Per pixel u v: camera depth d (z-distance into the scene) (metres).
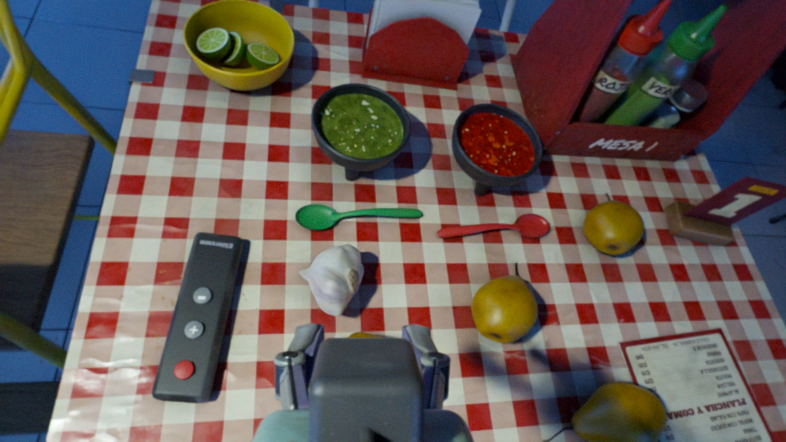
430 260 0.485
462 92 0.609
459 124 0.512
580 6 0.496
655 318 0.511
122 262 0.417
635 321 0.504
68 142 0.630
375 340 0.104
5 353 0.994
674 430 0.454
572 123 0.537
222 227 0.453
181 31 0.556
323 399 0.082
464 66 0.634
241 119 0.516
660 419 0.396
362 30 0.624
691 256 0.564
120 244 0.424
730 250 0.582
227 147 0.496
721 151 1.814
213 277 0.411
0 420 0.674
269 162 0.498
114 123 1.305
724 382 0.491
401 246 0.485
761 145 1.885
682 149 0.607
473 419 0.419
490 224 0.503
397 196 0.513
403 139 0.482
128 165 0.462
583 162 0.598
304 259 0.456
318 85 0.562
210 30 0.514
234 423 0.377
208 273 0.411
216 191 0.469
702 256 0.567
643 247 0.554
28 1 1.436
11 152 0.606
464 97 0.606
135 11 1.510
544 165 0.581
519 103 0.623
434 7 0.511
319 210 0.481
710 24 0.459
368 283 0.459
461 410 0.421
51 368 0.999
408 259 0.480
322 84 0.565
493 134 0.520
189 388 0.366
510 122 0.534
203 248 0.421
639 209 0.581
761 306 0.551
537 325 0.477
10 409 0.683
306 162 0.508
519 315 0.411
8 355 0.994
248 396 0.389
